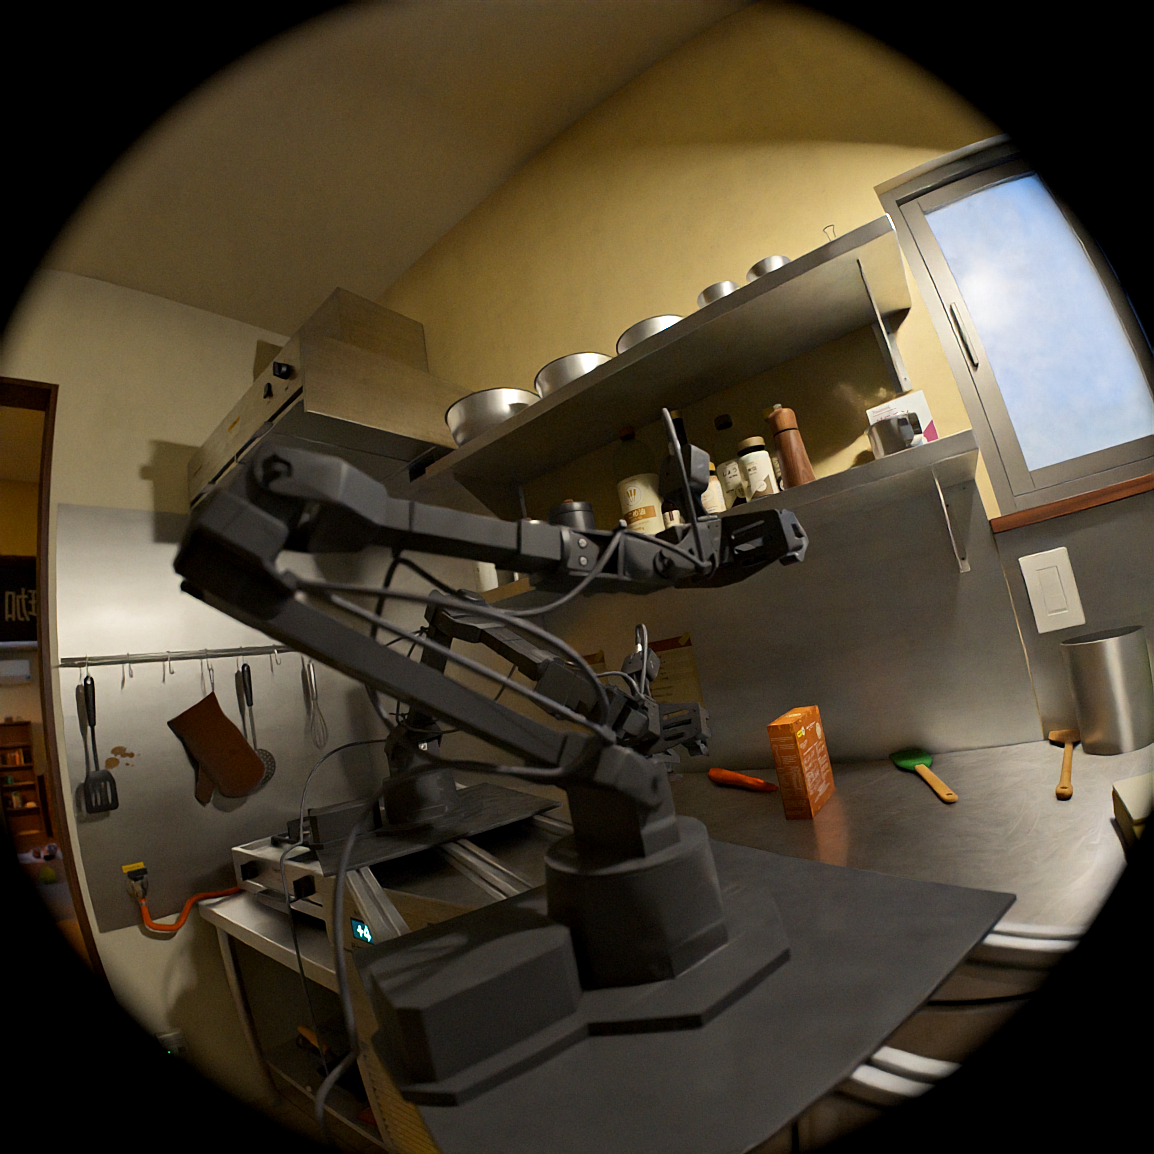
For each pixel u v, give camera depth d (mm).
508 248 1449
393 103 1161
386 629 284
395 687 316
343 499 297
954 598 826
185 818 1314
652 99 1175
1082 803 484
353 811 874
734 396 1059
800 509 798
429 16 959
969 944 284
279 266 1588
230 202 1312
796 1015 269
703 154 1098
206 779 1348
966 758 757
